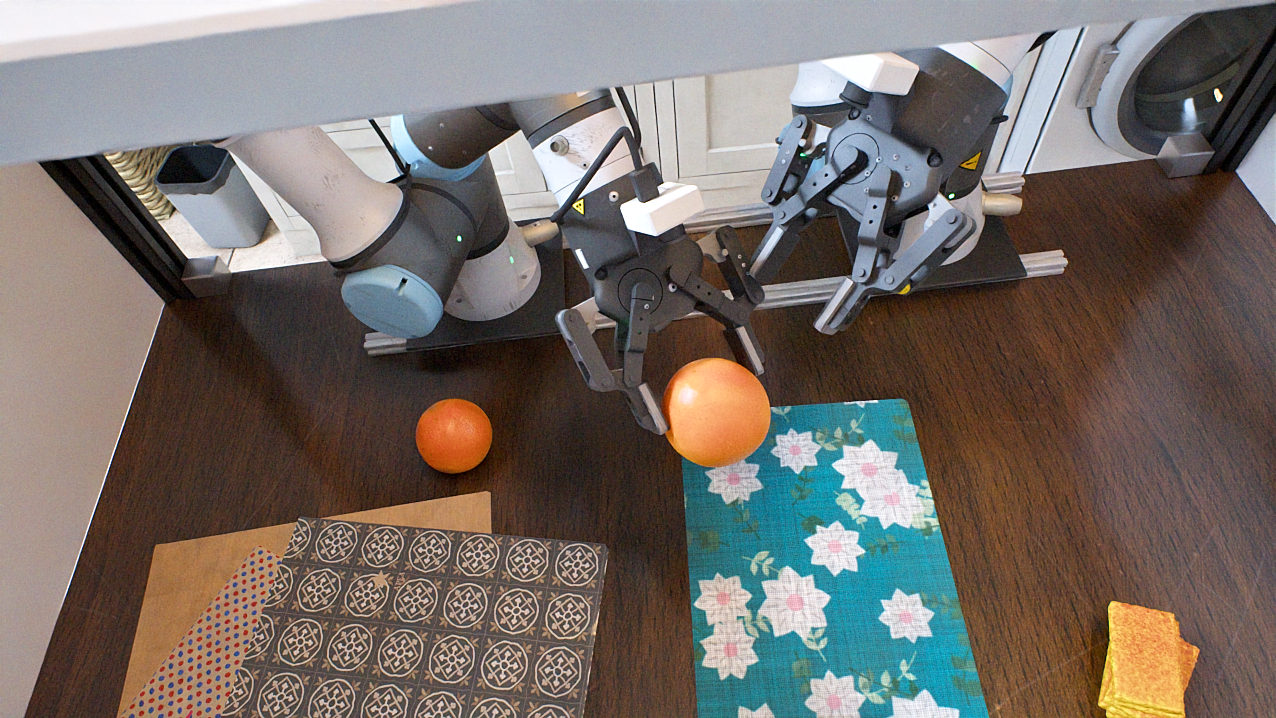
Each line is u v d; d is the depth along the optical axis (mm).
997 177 966
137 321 944
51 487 784
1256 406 784
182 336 967
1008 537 732
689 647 702
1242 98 885
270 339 951
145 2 92
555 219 505
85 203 862
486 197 797
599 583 741
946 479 770
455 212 750
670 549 755
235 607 760
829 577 724
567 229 515
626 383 525
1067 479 759
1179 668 616
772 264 534
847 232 928
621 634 714
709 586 730
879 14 94
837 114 723
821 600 713
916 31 96
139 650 745
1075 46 1591
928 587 711
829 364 858
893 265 468
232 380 921
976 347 853
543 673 700
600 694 687
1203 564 702
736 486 784
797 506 766
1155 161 984
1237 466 751
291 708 700
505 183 1965
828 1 92
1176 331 841
